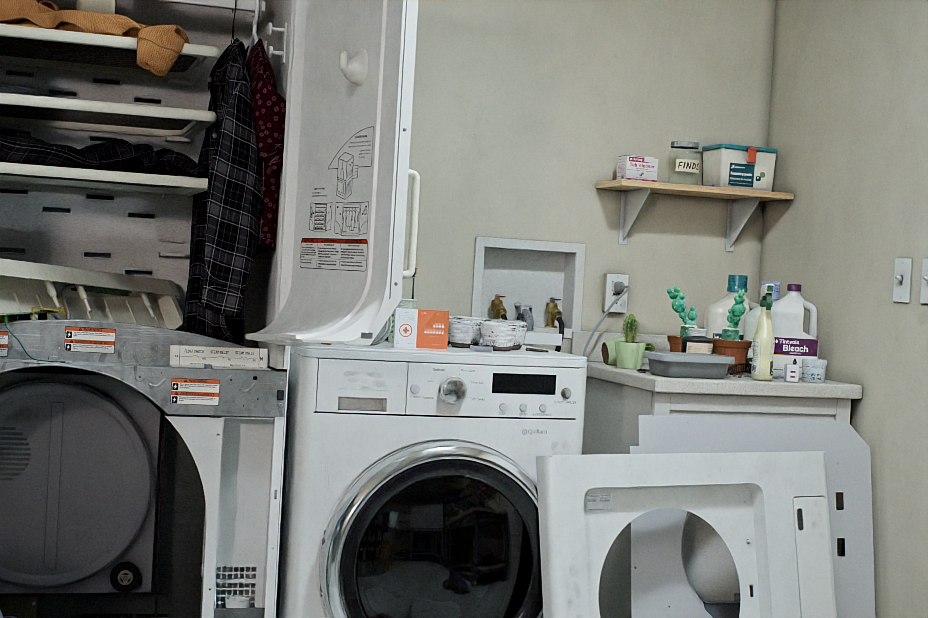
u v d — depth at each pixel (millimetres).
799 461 3541
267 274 3249
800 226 4180
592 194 4229
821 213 4071
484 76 4116
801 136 4198
